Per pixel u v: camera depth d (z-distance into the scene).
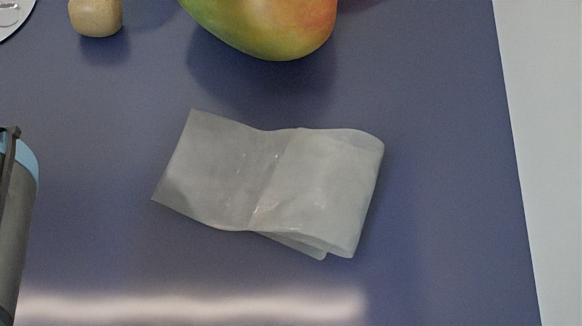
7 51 0.930
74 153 0.863
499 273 0.784
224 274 0.793
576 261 0.655
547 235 0.735
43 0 0.964
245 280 0.789
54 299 0.786
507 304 0.769
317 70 0.904
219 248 0.806
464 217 0.814
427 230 0.808
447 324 0.762
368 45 0.918
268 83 0.898
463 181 0.833
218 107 0.885
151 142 0.866
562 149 0.687
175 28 0.938
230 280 0.789
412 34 0.924
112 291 0.788
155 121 0.879
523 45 0.807
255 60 0.913
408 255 0.796
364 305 0.773
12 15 0.953
